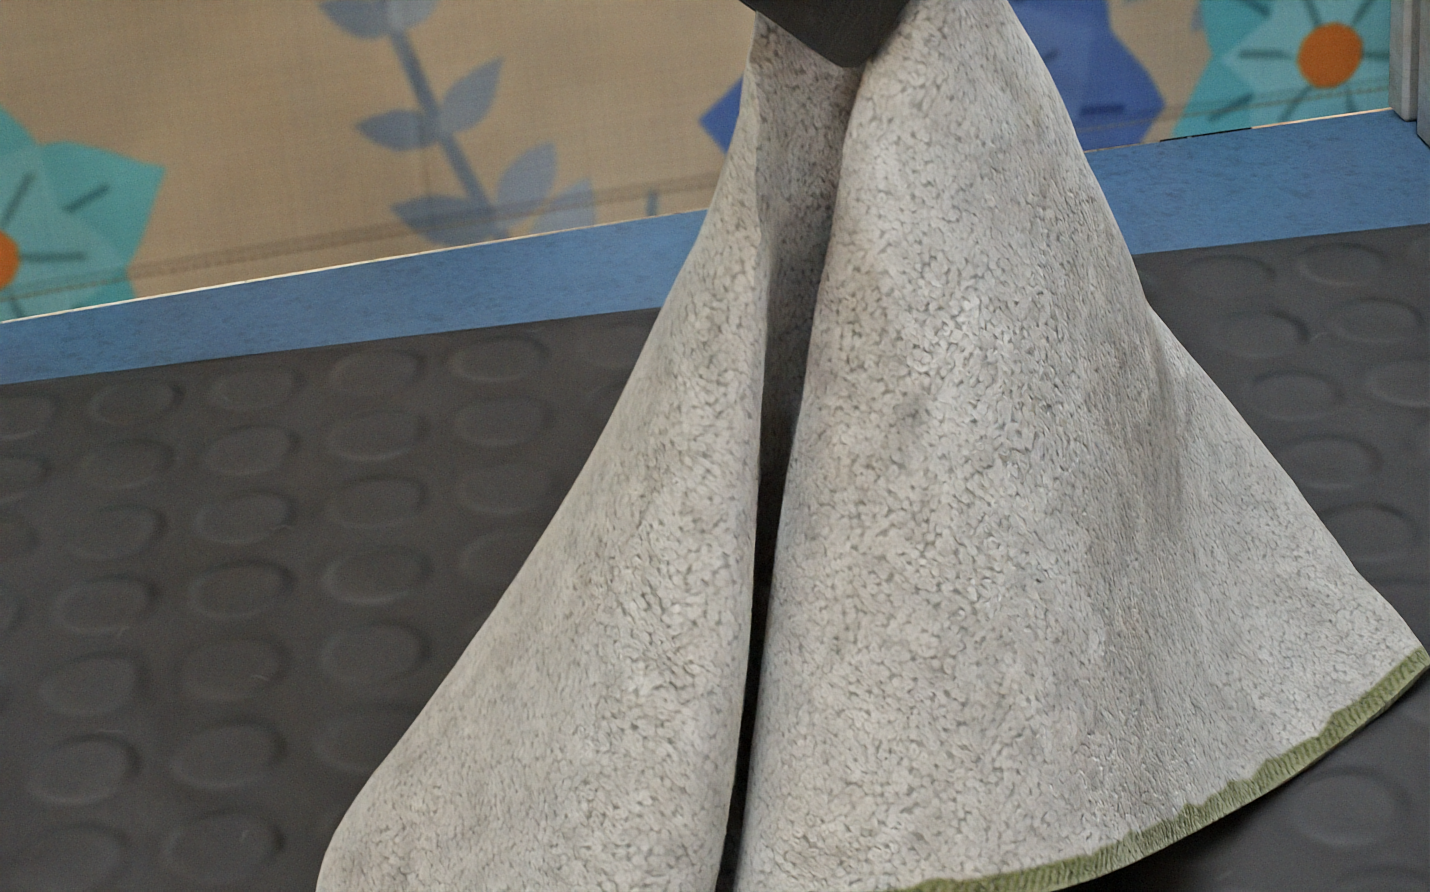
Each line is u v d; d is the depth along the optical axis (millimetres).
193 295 686
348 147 680
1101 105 714
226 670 541
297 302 679
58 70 655
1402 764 491
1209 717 477
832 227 407
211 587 566
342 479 599
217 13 657
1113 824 425
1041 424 414
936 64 397
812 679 408
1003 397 408
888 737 403
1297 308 633
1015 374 410
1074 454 422
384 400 626
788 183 405
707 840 402
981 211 405
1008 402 408
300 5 660
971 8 404
